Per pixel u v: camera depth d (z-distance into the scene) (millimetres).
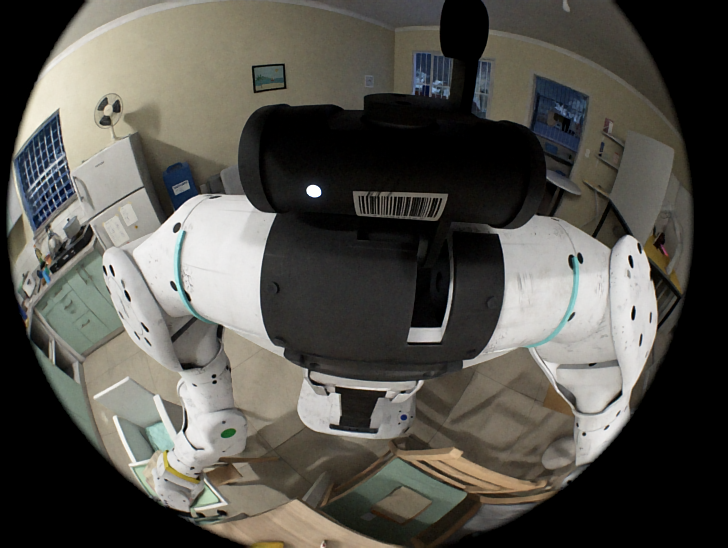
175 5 670
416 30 2463
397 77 3185
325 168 64
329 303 85
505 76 1999
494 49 1876
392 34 2700
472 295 79
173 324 130
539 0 507
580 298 72
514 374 901
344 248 91
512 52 1715
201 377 175
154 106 1105
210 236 103
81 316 555
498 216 66
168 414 294
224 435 164
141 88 923
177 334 154
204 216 111
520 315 79
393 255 88
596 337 61
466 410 795
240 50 1437
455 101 60
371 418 550
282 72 1882
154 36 736
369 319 83
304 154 63
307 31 1796
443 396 910
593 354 60
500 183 57
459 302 79
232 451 166
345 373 106
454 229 98
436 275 140
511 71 1893
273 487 397
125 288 94
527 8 743
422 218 75
